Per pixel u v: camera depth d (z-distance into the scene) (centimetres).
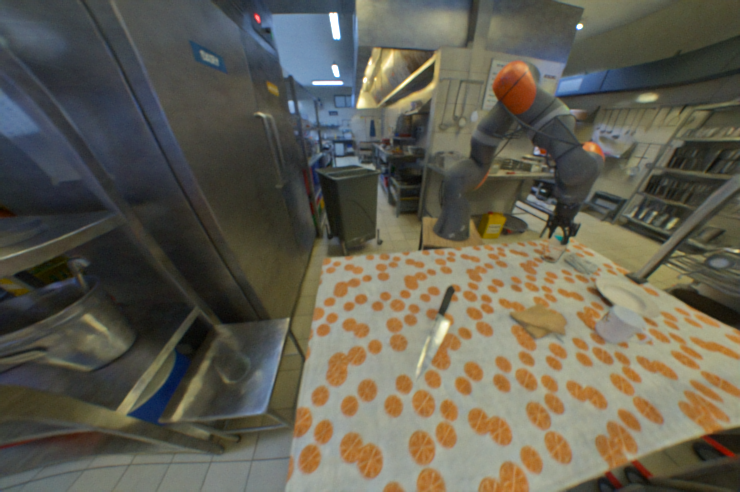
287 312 118.7
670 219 202.4
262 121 100.0
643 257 191.8
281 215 121.2
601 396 33.6
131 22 34.7
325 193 184.8
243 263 76.9
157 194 54.6
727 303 95.7
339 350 45.1
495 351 43.9
